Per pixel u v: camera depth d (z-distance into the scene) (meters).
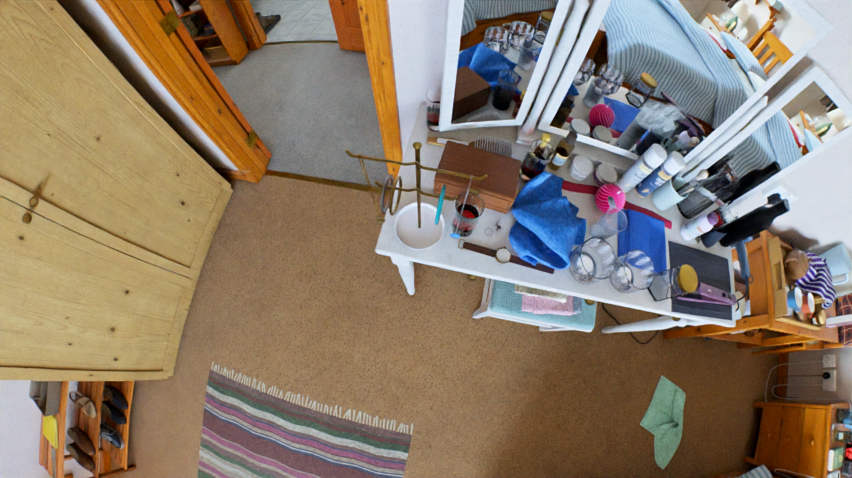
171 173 1.048
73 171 0.555
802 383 0.867
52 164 0.464
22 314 0.396
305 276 1.402
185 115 1.021
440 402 1.220
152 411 1.143
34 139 0.376
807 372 0.853
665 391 1.178
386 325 1.330
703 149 0.532
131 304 0.921
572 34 0.417
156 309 1.079
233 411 1.180
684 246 0.639
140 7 0.493
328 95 1.780
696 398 1.146
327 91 1.794
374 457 1.135
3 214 0.318
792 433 0.684
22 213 0.382
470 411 1.205
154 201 0.986
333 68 1.873
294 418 1.184
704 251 0.634
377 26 0.552
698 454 1.029
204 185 1.288
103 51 0.587
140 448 1.055
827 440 0.459
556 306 0.864
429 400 1.223
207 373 1.238
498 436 1.164
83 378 0.631
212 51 1.806
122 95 0.668
